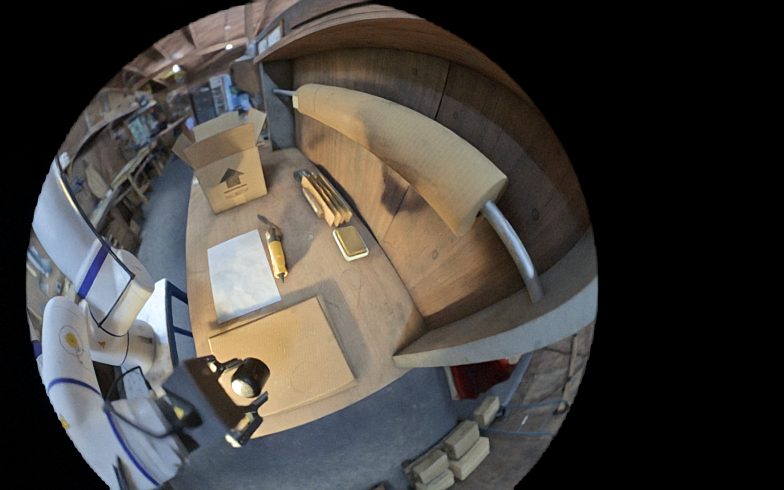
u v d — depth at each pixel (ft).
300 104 1.124
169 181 7.807
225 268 1.848
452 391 3.430
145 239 5.773
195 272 1.833
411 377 3.793
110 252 0.644
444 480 1.527
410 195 1.225
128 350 0.990
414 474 2.239
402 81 0.559
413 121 0.482
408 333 1.566
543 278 0.313
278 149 3.020
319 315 1.608
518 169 0.295
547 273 0.290
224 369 0.734
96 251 0.552
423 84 0.455
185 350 4.013
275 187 2.424
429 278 1.382
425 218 1.182
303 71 1.309
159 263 5.195
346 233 1.913
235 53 5.433
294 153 2.927
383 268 1.858
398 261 1.754
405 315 1.642
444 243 1.091
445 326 1.260
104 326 0.681
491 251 0.705
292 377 1.382
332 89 0.792
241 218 2.160
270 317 1.596
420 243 1.349
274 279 1.797
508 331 0.368
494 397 2.762
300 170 2.540
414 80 0.478
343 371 1.404
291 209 2.210
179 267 5.104
